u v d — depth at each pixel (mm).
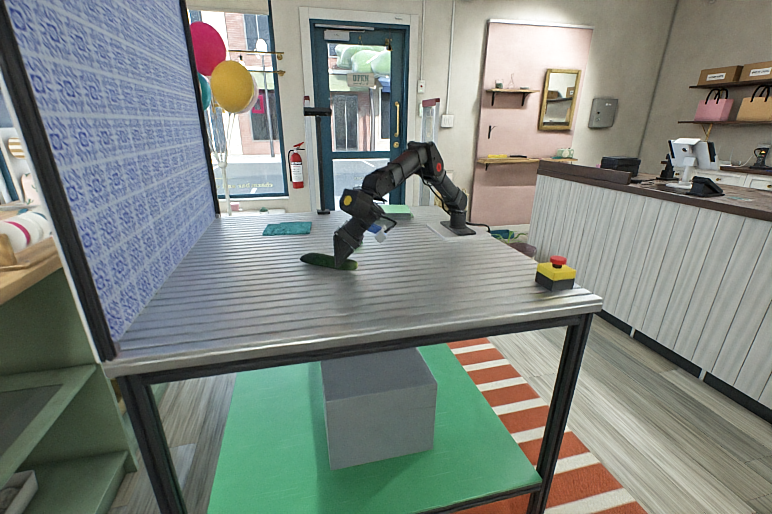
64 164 590
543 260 2995
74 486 1202
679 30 3872
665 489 1321
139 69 925
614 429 1580
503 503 1266
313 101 3363
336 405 1049
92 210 659
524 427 1584
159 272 943
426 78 3542
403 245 1270
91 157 671
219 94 1737
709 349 1809
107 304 683
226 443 1234
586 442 1515
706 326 1814
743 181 3156
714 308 1772
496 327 846
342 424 1080
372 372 1158
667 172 2358
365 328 756
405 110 3604
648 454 1461
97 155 692
